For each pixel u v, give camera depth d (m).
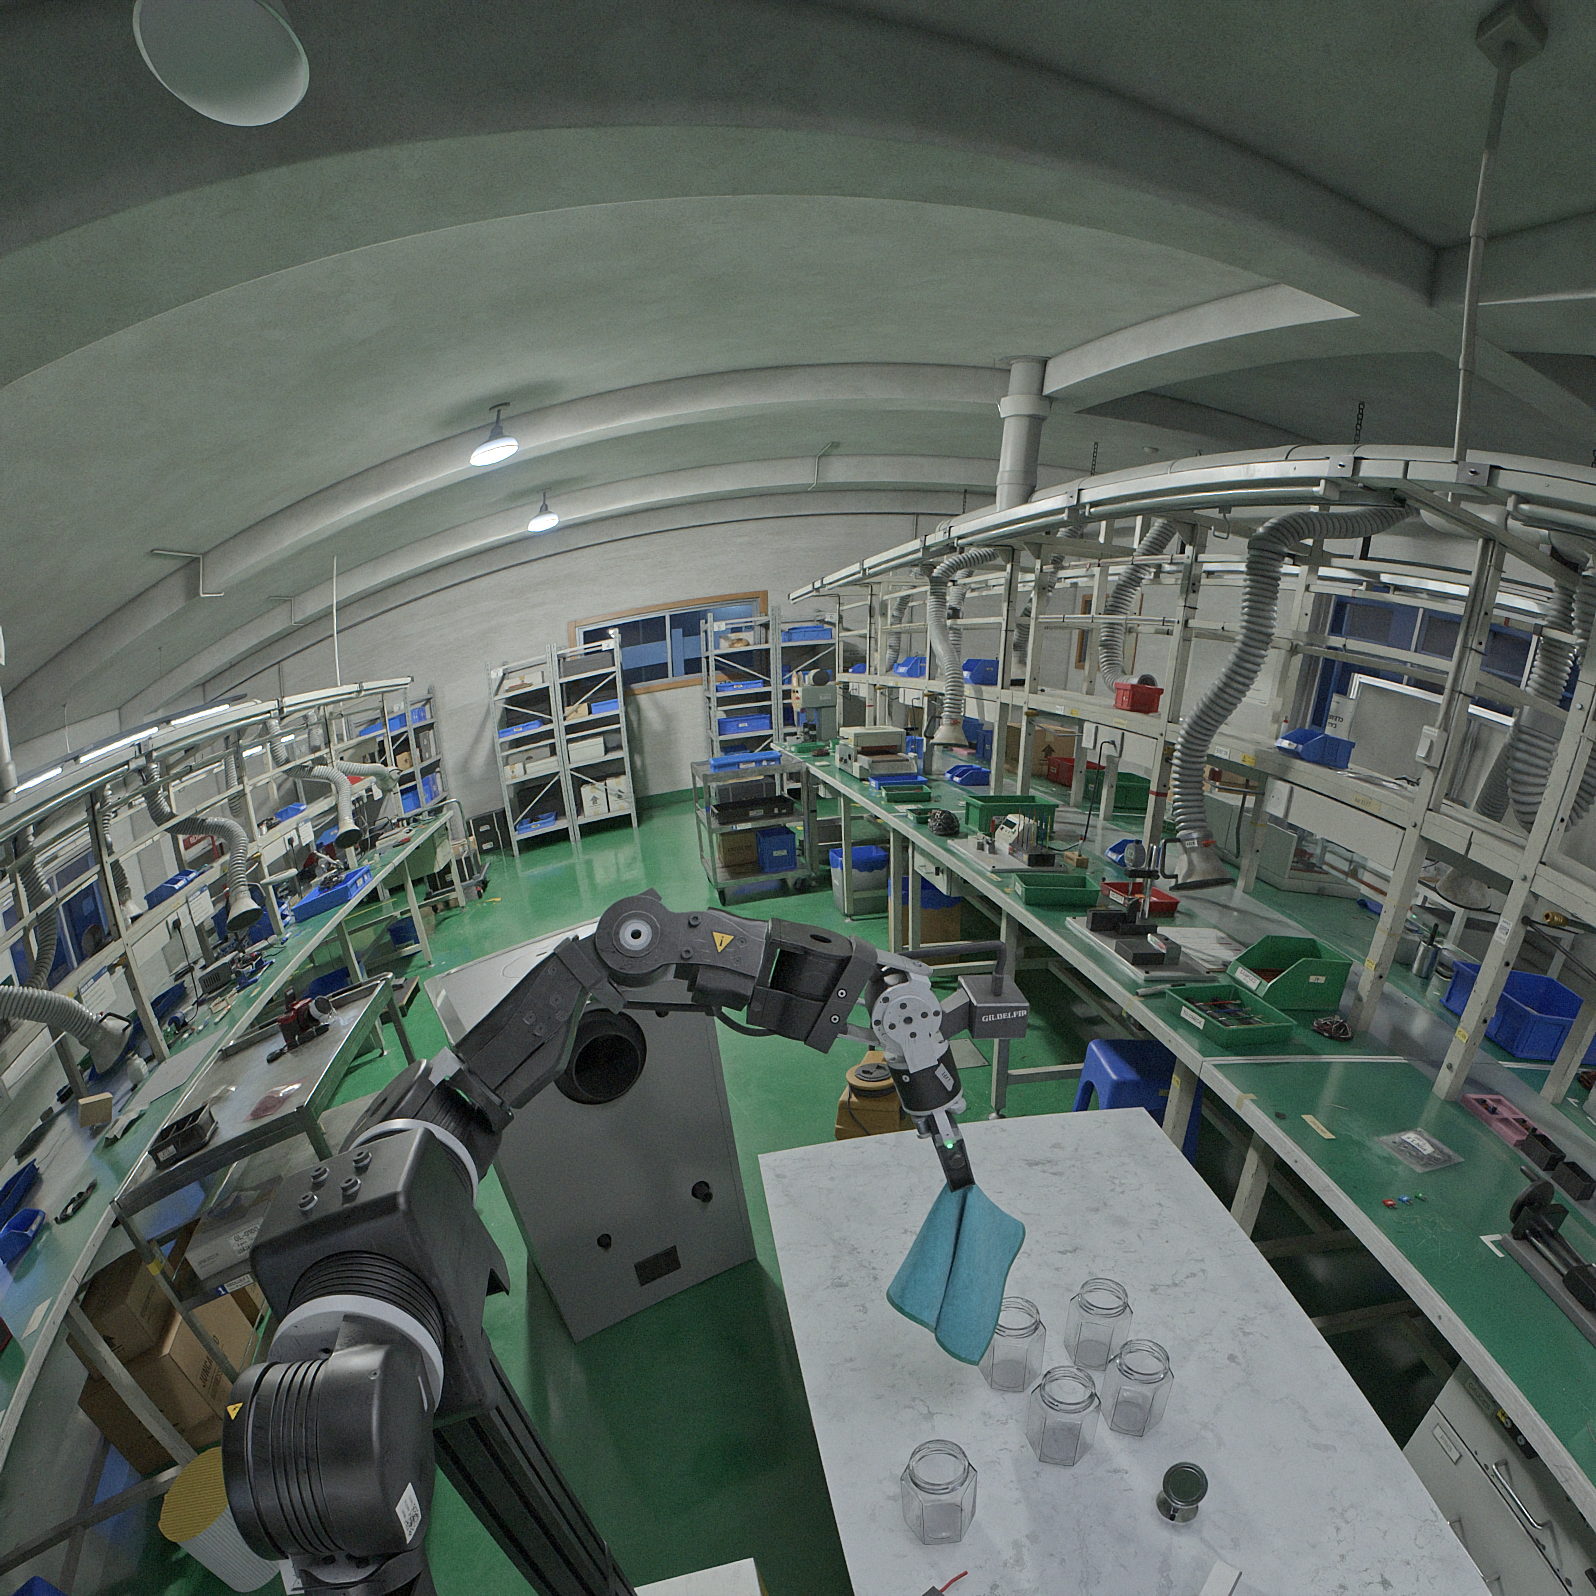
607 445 1.482
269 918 2.133
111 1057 1.124
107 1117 1.307
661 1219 1.873
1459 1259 1.113
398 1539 0.338
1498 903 2.922
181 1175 1.115
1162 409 1.603
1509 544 0.610
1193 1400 1.033
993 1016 0.597
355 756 2.891
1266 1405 1.040
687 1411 1.857
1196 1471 0.882
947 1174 0.731
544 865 4.905
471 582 3.135
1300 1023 1.544
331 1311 0.328
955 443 2.562
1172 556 1.259
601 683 4.250
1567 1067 1.438
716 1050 1.638
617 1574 0.784
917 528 4.377
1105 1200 1.254
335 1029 1.448
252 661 2.288
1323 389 1.035
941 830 2.307
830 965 0.532
